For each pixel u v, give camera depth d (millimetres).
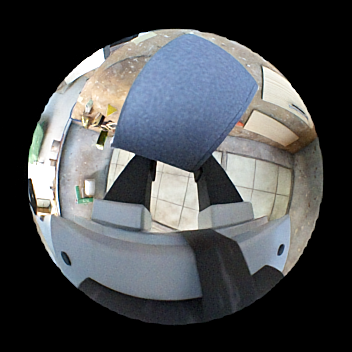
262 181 378
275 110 135
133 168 51
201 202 56
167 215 577
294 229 134
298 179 203
